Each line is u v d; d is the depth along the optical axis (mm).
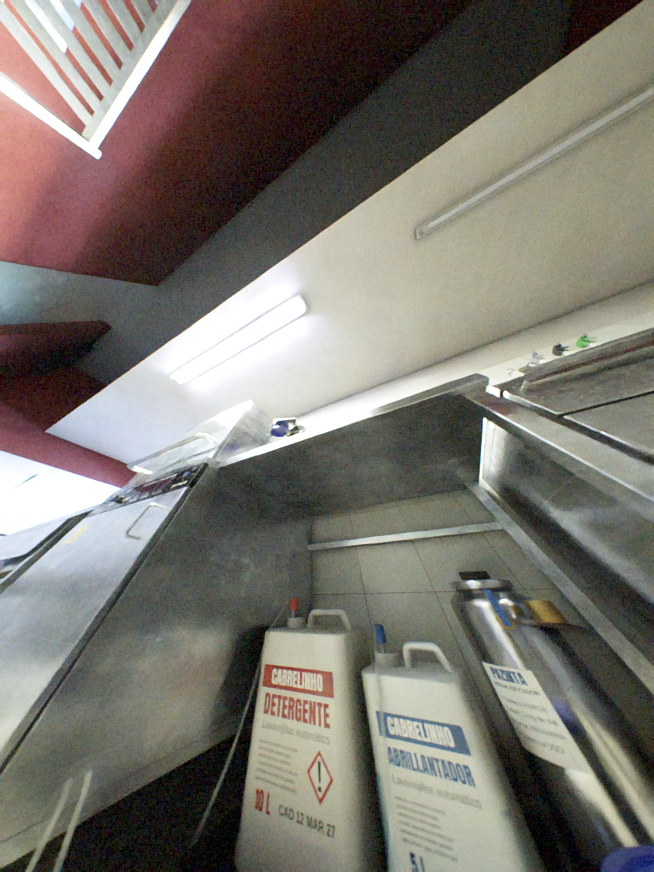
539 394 412
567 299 1491
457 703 324
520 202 1123
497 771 281
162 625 391
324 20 973
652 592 363
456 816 262
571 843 266
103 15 466
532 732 319
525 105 902
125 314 2628
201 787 425
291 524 916
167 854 313
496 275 1376
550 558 603
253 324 1574
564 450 271
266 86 1099
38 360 2532
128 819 364
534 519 625
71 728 268
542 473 477
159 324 2727
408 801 282
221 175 1466
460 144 977
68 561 539
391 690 363
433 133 1628
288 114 1311
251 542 672
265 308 1517
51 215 1120
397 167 1754
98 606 343
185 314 2635
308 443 590
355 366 1902
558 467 419
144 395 2144
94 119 559
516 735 338
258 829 303
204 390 2101
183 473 672
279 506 902
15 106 734
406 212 1148
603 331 1233
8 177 893
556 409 369
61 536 1035
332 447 619
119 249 1594
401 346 1756
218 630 469
